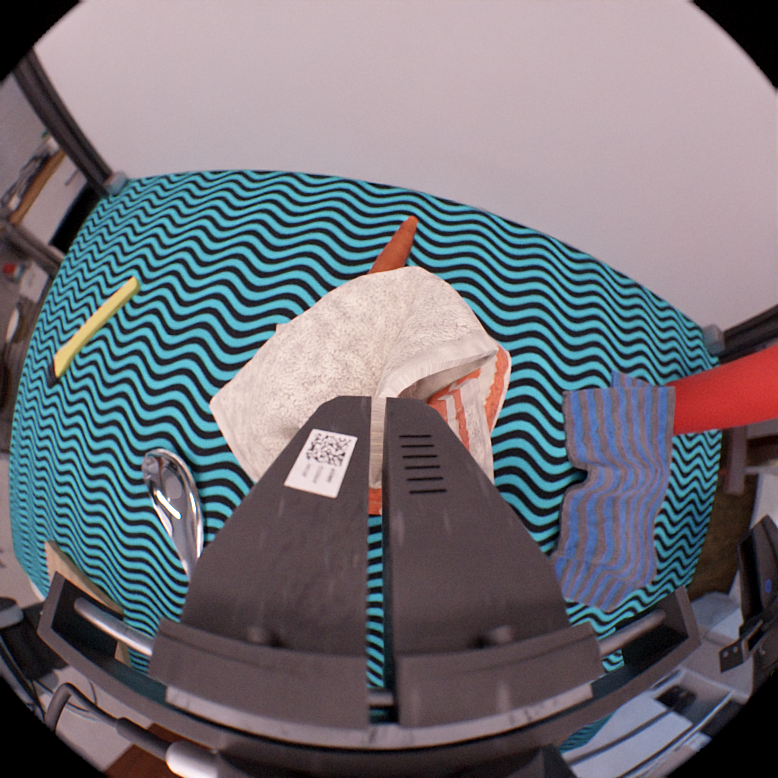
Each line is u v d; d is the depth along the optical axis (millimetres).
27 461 179
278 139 216
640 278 242
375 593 185
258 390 176
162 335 220
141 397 208
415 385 174
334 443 76
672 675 386
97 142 175
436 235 246
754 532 71
